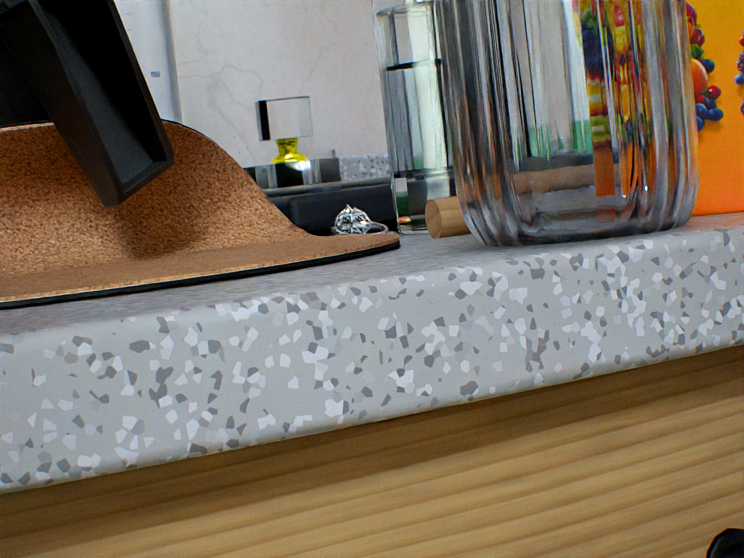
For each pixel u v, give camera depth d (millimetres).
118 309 276
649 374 336
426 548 307
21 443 245
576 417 326
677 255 314
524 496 319
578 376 303
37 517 266
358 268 323
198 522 282
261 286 298
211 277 331
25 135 423
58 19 420
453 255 332
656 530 338
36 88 416
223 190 483
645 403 335
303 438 293
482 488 314
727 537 346
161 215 473
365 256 375
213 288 310
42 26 385
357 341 276
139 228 468
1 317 293
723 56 381
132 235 466
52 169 443
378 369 279
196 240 473
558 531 324
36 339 247
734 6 379
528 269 295
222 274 333
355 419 277
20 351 245
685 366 341
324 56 877
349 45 885
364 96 890
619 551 333
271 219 490
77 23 418
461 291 287
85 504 271
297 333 270
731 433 349
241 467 286
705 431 345
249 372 266
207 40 840
